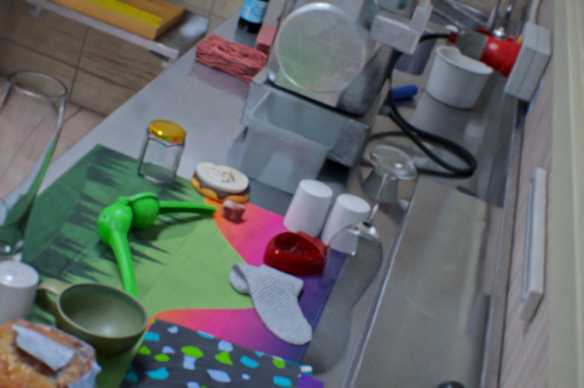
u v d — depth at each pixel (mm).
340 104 2010
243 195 1807
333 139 2025
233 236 1705
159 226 1659
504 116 2530
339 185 2000
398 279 1486
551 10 2675
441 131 2425
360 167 2104
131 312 1361
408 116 2443
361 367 1268
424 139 2347
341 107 2014
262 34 2509
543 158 1759
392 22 1826
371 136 2265
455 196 1802
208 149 1958
